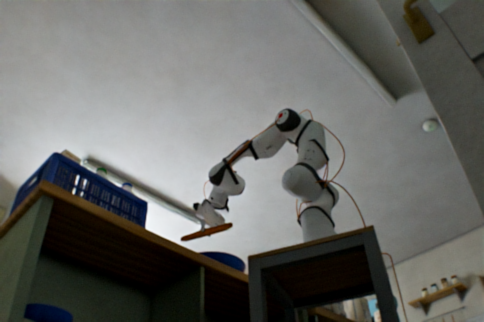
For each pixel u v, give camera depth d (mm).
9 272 1084
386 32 2463
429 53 862
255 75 2689
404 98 2868
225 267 1575
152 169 3344
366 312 2273
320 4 2317
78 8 2262
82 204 1233
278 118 1746
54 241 1364
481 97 723
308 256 1217
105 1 2243
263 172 3420
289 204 3768
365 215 3955
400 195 3736
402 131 3116
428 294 4110
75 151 3151
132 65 2587
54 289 1356
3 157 3165
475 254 4132
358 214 3936
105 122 2941
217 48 2523
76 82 2660
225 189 1913
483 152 675
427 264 4479
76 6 2251
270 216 3900
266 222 3973
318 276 1395
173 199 3652
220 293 1698
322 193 1555
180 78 2683
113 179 3333
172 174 3399
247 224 3987
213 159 3281
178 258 1465
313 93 2817
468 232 4298
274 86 2762
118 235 1342
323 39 2497
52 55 2488
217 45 2507
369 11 2353
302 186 1515
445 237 4364
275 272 1358
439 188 3683
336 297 1466
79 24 2341
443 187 3674
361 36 2484
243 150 1854
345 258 1307
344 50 2488
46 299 1316
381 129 3094
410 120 3030
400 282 4614
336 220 3997
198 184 3507
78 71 2595
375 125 3060
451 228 4228
